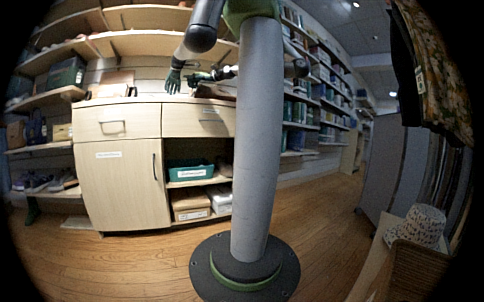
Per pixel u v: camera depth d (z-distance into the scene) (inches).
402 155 18.39
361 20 38.62
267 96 14.26
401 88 7.30
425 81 2.89
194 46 11.25
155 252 23.37
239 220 17.86
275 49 13.33
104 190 20.54
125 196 23.01
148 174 24.85
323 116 58.02
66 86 13.48
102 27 16.61
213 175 36.31
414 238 5.60
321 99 54.64
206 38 10.77
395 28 4.55
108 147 20.03
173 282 17.34
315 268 20.66
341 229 31.50
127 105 20.45
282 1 43.86
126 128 21.26
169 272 19.32
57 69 10.27
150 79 31.54
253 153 15.56
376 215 25.53
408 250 4.10
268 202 17.12
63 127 16.34
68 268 8.52
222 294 15.31
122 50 22.41
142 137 23.11
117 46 19.90
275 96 14.51
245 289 15.82
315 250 25.75
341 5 35.28
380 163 28.11
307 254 24.96
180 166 37.93
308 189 62.10
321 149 73.85
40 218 12.37
